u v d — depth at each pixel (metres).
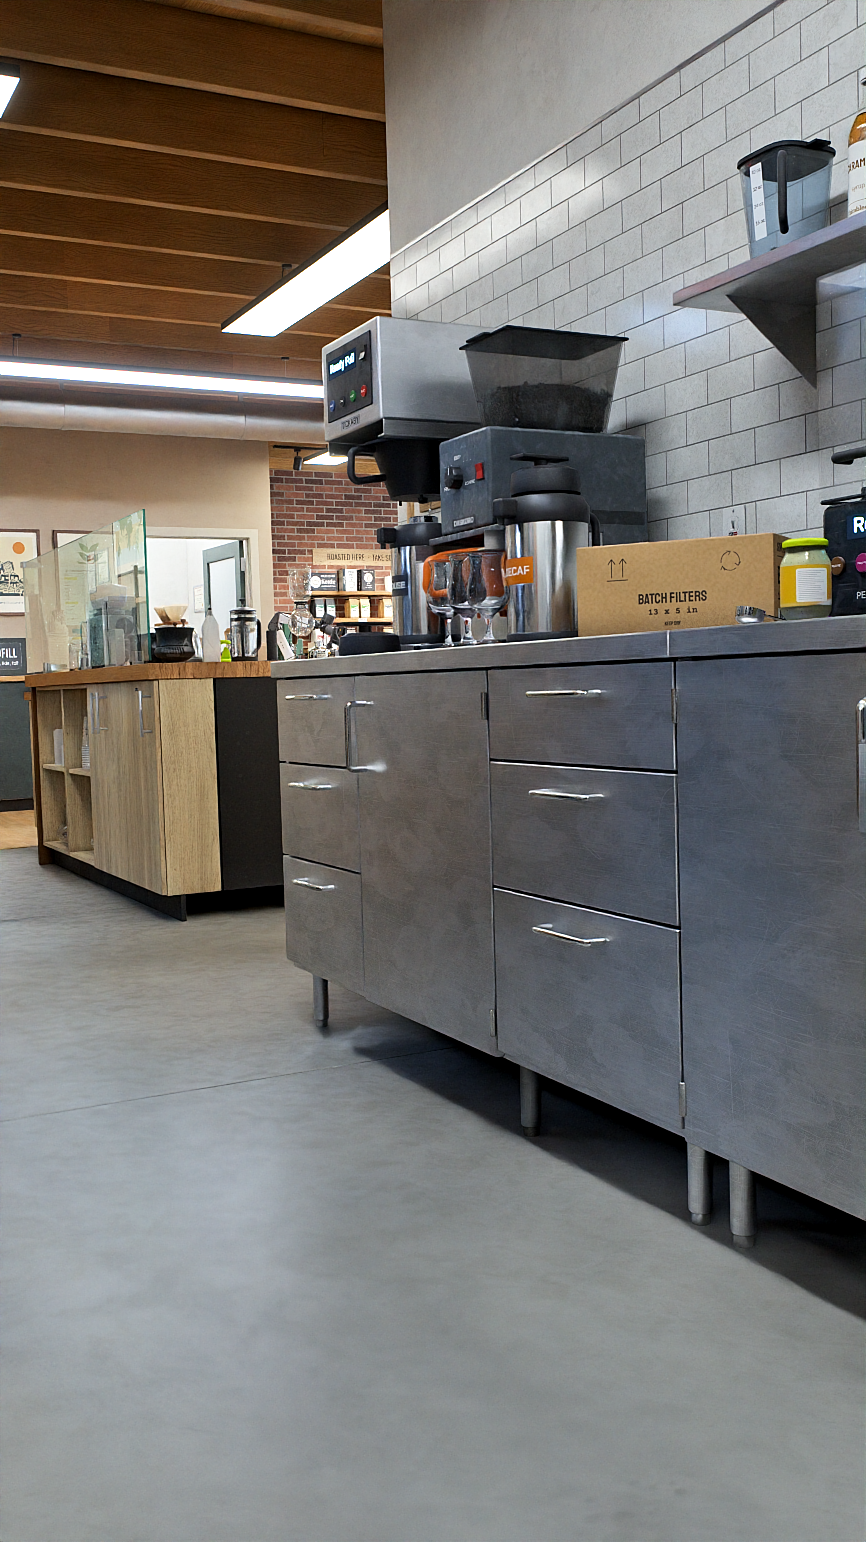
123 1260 2.084
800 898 1.823
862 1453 1.510
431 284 4.097
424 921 2.799
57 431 10.858
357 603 14.031
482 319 3.846
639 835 2.133
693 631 1.974
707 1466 1.494
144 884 5.319
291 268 7.019
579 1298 1.909
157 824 5.120
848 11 2.597
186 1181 2.412
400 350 3.157
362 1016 3.584
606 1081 2.249
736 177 2.895
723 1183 2.327
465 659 2.569
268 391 9.017
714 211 2.962
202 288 7.412
